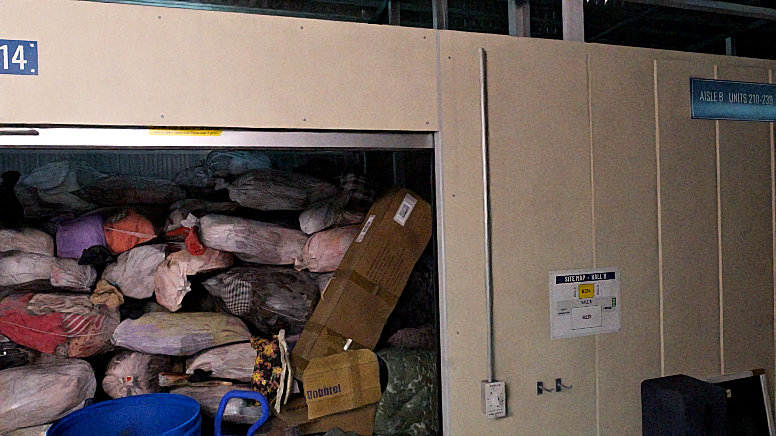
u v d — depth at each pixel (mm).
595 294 1836
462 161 1683
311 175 3724
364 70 1584
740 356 2057
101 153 3936
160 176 4067
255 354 2754
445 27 2705
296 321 2815
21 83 1310
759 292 2087
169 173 4087
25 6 1312
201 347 2673
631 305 1891
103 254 2830
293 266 3019
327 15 3771
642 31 4304
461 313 1683
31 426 2424
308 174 3716
